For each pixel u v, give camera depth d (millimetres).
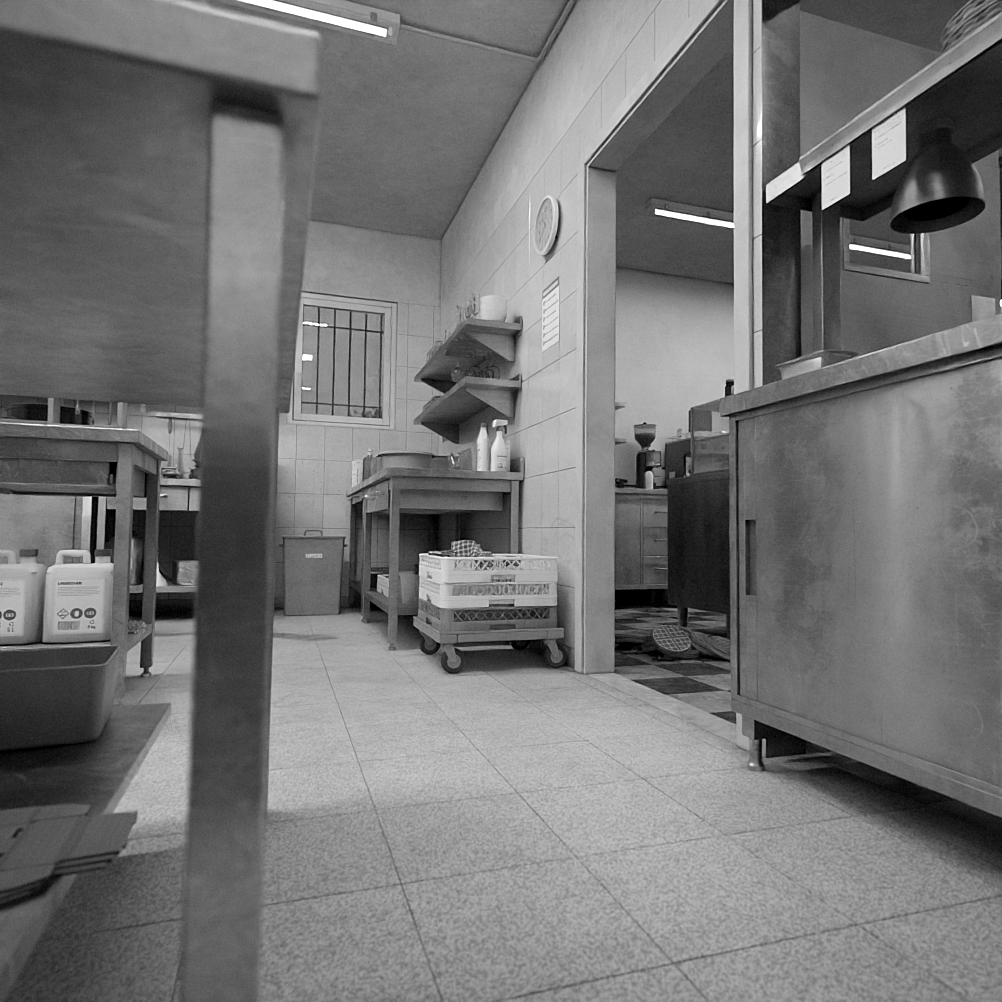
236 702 383
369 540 4223
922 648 1190
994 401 1083
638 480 5682
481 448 3535
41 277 675
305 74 391
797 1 1856
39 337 885
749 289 1811
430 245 5426
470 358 4118
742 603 1647
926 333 2088
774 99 1818
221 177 393
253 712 386
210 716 379
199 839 374
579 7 2964
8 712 1013
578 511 2792
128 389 1201
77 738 1048
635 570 5209
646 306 6028
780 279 1799
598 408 2793
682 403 6102
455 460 4521
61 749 1027
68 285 696
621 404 5631
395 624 3240
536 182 3415
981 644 1092
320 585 4594
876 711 1276
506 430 3520
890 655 1250
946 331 1135
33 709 1025
